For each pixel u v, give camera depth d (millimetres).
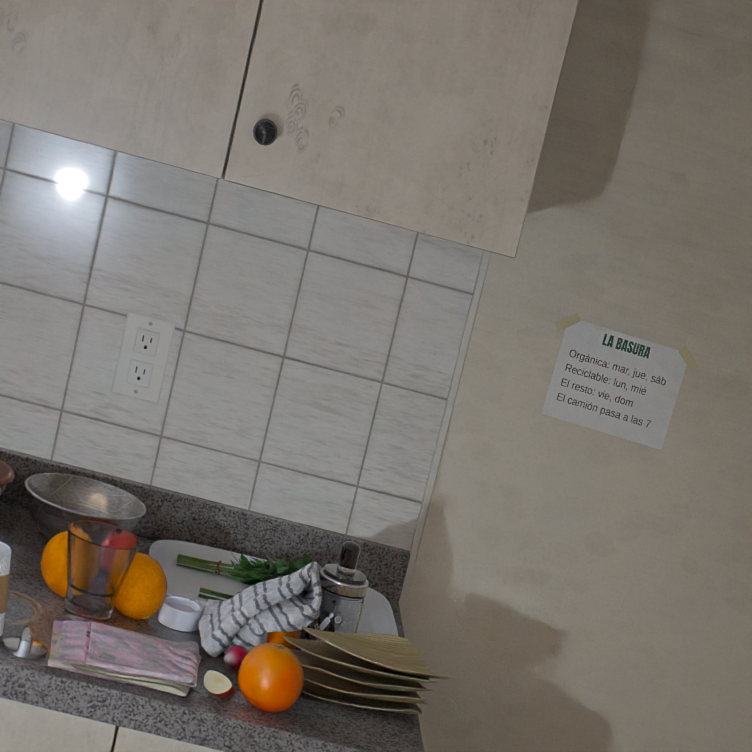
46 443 2955
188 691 2446
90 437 2956
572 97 2903
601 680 3070
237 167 2568
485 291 2949
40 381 2937
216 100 2551
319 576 2622
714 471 3018
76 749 2420
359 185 2580
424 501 2997
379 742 2455
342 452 2980
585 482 3011
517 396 2981
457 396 2977
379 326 2947
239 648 2544
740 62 2906
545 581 3037
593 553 3032
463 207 2592
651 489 3018
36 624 2521
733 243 2955
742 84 2912
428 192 2586
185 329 2934
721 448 3012
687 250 2953
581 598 3044
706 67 2905
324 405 2965
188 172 2891
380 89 2558
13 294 2912
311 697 2537
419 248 2929
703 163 2930
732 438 3010
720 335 2979
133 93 2544
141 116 2550
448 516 3010
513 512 3014
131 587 2596
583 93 2903
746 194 2942
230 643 2581
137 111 2548
